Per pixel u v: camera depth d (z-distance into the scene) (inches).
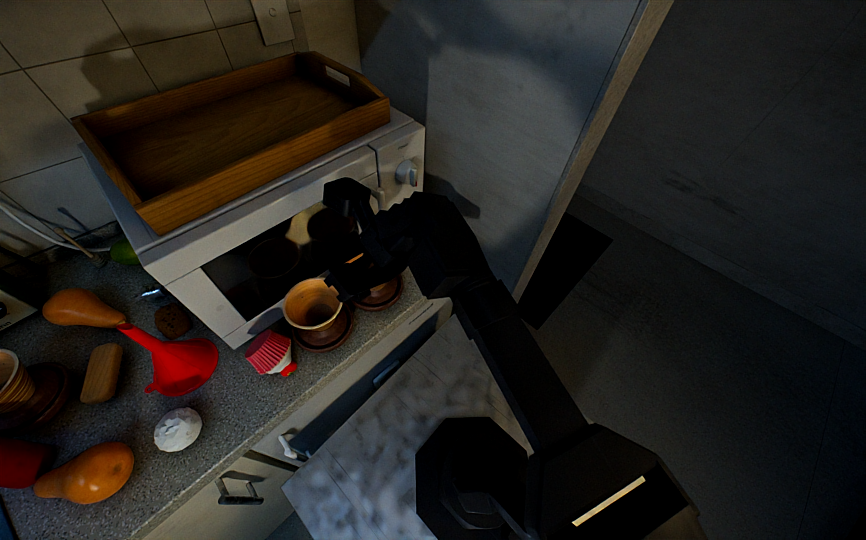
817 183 54.42
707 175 64.41
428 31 27.30
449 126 31.58
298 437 26.58
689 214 70.45
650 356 59.58
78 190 25.43
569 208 83.86
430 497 21.65
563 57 20.81
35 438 19.07
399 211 13.77
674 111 62.73
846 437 52.06
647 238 77.98
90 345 22.57
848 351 61.22
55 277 25.96
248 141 20.02
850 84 46.76
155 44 23.61
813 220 57.16
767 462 49.68
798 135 53.05
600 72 19.75
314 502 21.61
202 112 22.05
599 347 60.46
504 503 14.85
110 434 19.25
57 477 16.41
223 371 21.67
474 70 26.12
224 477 21.84
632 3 17.03
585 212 83.08
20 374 18.06
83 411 19.99
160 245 15.30
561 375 57.07
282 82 25.07
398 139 21.29
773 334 62.99
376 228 15.57
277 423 20.66
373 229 15.46
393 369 32.28
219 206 16.84
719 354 60.16
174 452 18.75
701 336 62.32
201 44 25.39
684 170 66.74
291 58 25.06
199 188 15.57
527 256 33.27
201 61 26.00
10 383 17.41
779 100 52.48
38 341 22.68
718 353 60.27
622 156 74.06
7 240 24.34
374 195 21.18
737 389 56.29
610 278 70.37
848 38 44.72
